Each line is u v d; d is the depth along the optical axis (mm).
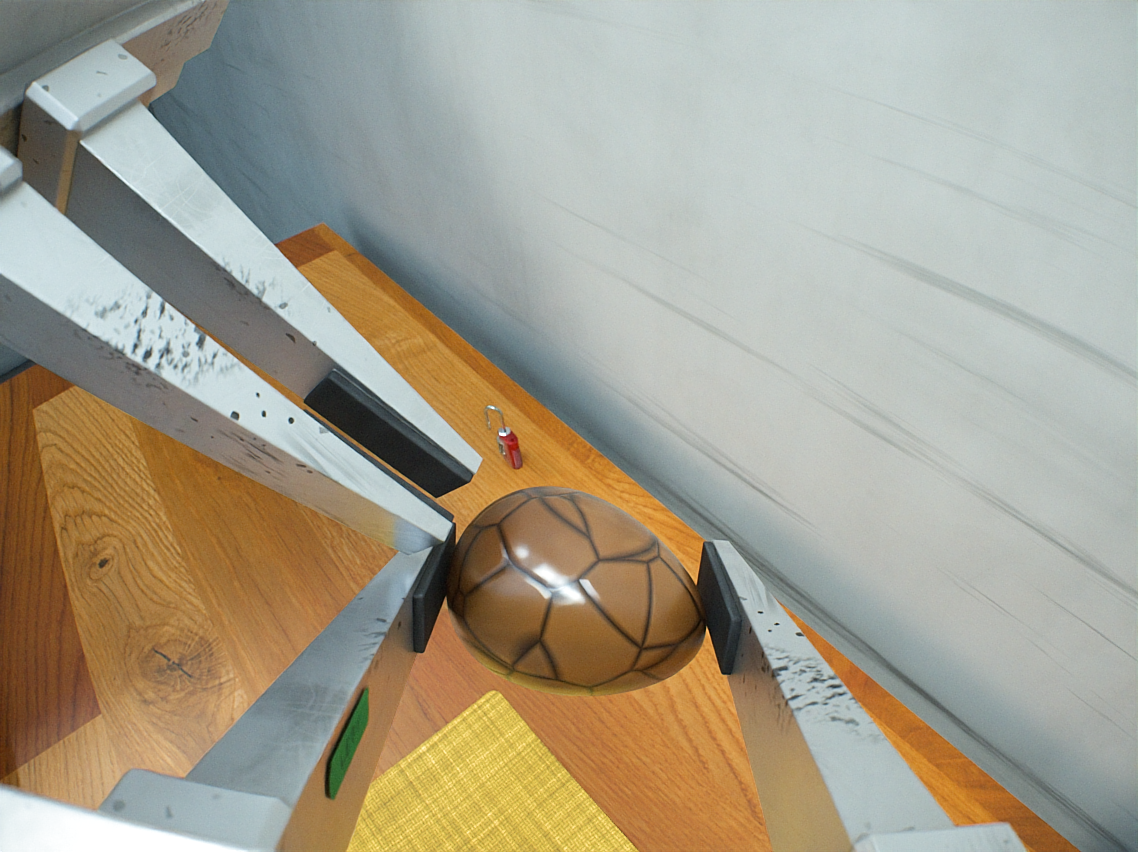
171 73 130
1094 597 258
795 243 298
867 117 236
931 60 204
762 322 343
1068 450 238
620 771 339
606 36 317
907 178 237
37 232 76
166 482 501
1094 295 201
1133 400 207
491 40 390
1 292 75
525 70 381
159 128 93
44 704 368
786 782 84
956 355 261
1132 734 269
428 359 587
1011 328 234
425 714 366
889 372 294
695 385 420
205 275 99
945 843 58
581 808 325
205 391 89
